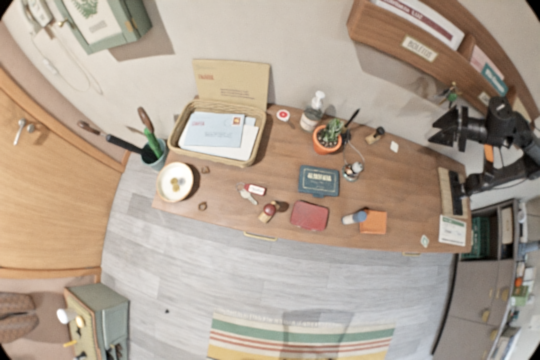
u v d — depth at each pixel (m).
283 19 0.296
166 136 0.967
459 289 0.932
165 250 1.157
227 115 0.538
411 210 0.491
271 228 0.465
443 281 1.108
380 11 0.176
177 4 0.258
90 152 0.898
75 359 0.325
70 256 0.736
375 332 1.002
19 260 0.276
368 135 0.562
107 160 1.087
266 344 0.985
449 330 0.797
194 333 0.983
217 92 0.524
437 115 0.409
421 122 0.468
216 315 1.039
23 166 0.364
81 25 0.185
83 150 0.839
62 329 0.436
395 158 0.542
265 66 0.427
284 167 0.515
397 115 0.483
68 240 0.735
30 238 0.403
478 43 0.136
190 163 0.508
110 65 0.424
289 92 0.521
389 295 1.100
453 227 0.474
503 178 0.260
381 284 1.130
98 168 1.017
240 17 0.301
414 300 1.073
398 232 0.469
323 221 0.453
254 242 1.209
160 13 0.274
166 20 0.298
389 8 0.187
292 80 0.471
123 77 0.494
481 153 0.446
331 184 0.487
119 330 0.796
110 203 1.195
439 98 0.350
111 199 1.204
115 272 1.063
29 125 0.359
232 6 0.274
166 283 1.085
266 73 0.446
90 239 0.962
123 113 0.752
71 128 0.692
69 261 0.718
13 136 0.258
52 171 0.596
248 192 0.486
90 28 0.208
